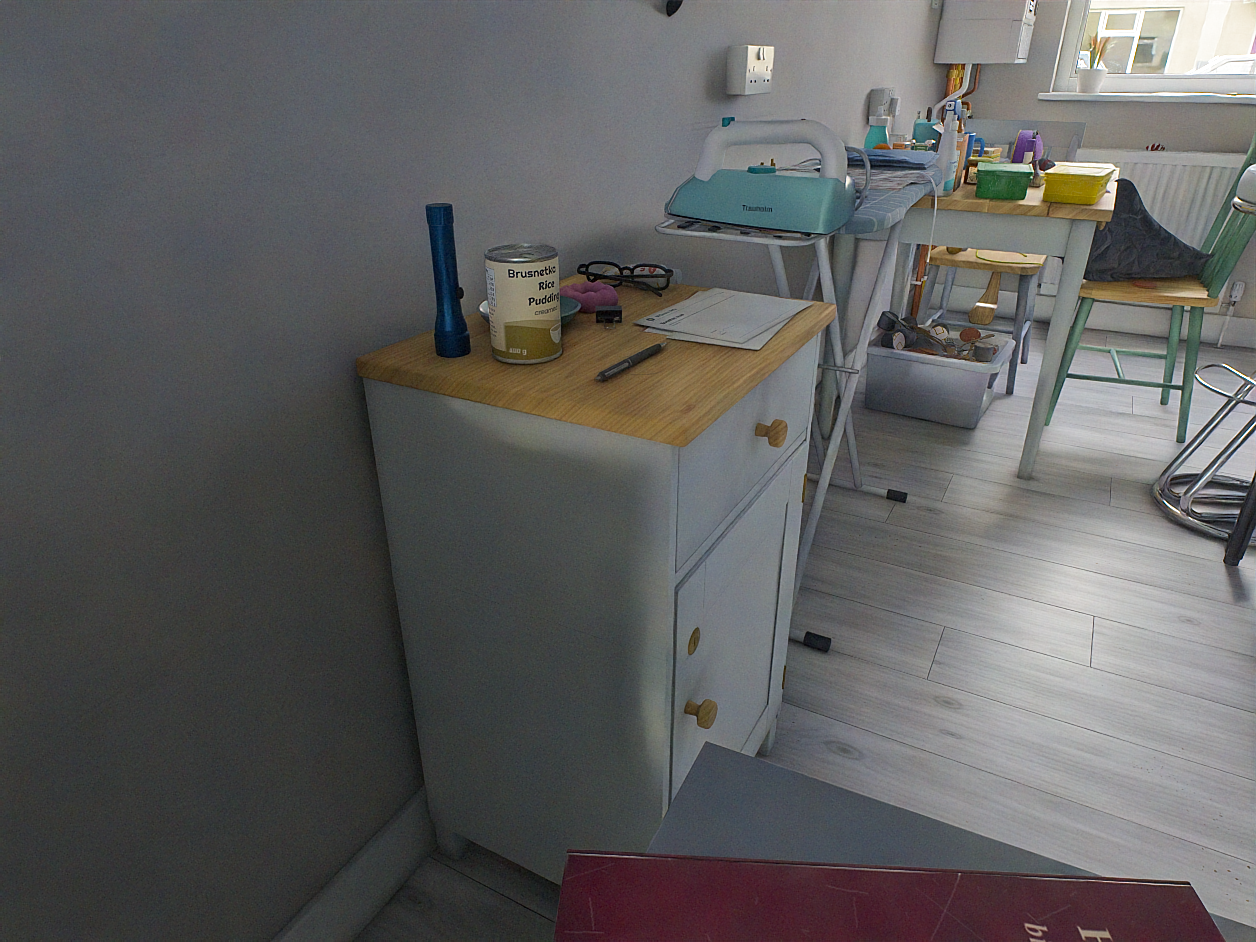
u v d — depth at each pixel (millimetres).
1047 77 3431
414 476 931
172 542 768
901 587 1880
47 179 613
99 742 747
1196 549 2027
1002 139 3052
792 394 1056
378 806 1131
